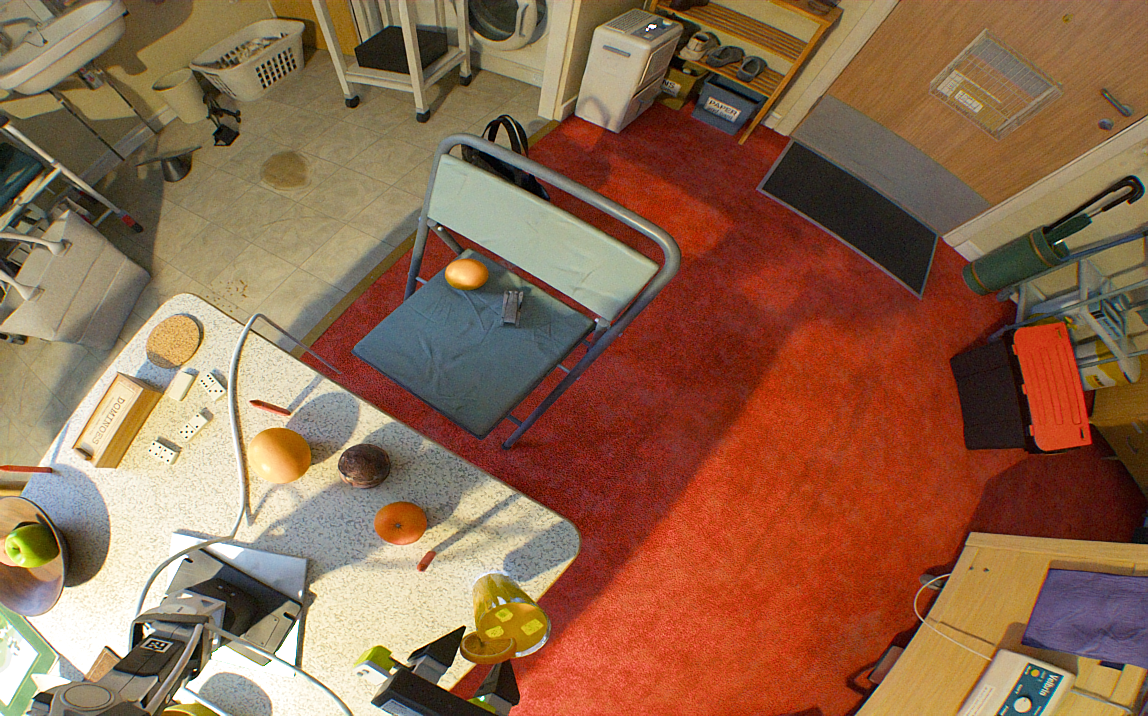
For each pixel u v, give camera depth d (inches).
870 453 50.49
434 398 33.59
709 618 47.22
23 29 29.88
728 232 56.46
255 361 23.15
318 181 58.55
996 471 49.47
